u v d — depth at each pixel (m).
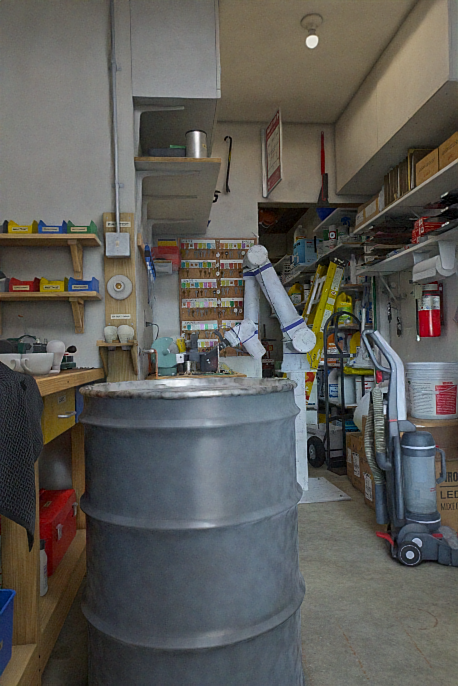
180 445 1.147
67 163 2.281
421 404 2.828
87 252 2.283
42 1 2.282
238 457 1.177
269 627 1.195
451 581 2.007
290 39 2.825
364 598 1.885
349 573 2.097
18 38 2.268
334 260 4.144
